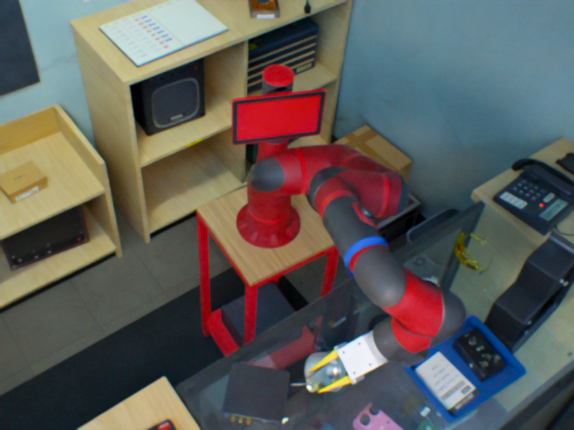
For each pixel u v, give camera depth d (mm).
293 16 2780
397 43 2889
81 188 2768
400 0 2767
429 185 3118
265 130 1896
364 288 1232
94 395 2679
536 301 1792
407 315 1215
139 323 2897
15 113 2797
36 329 2857
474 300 2444
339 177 1521
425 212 3228
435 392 1728
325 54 3252
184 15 2718
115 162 3012
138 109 2858
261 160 1965
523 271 1791
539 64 2356
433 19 2665
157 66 2520
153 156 2839
